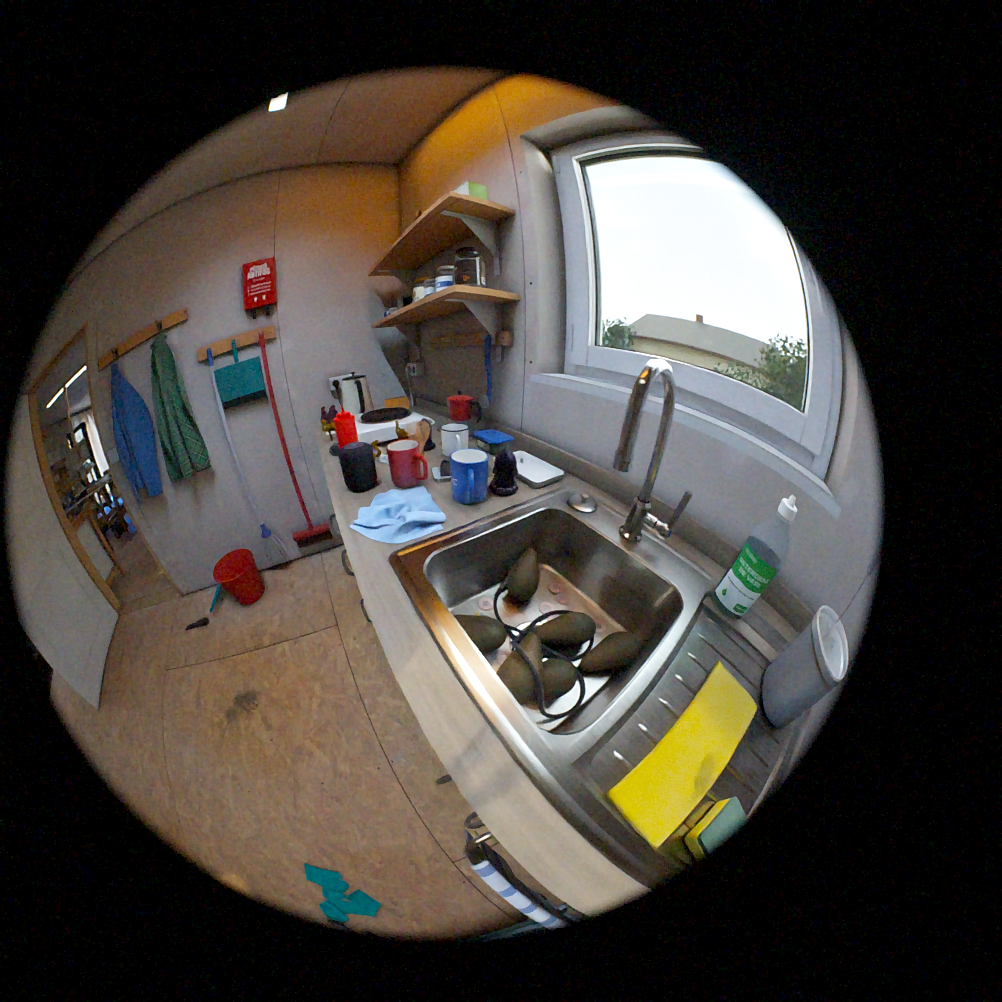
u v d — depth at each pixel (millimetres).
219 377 905
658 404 404
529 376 703
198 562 1275
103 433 599
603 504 522
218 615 1198
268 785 484
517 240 499
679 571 338
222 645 1031
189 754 436
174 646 926
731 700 130
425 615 327
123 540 1760
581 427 607
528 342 654
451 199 380
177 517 1097
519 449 809
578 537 499
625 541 420
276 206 576
